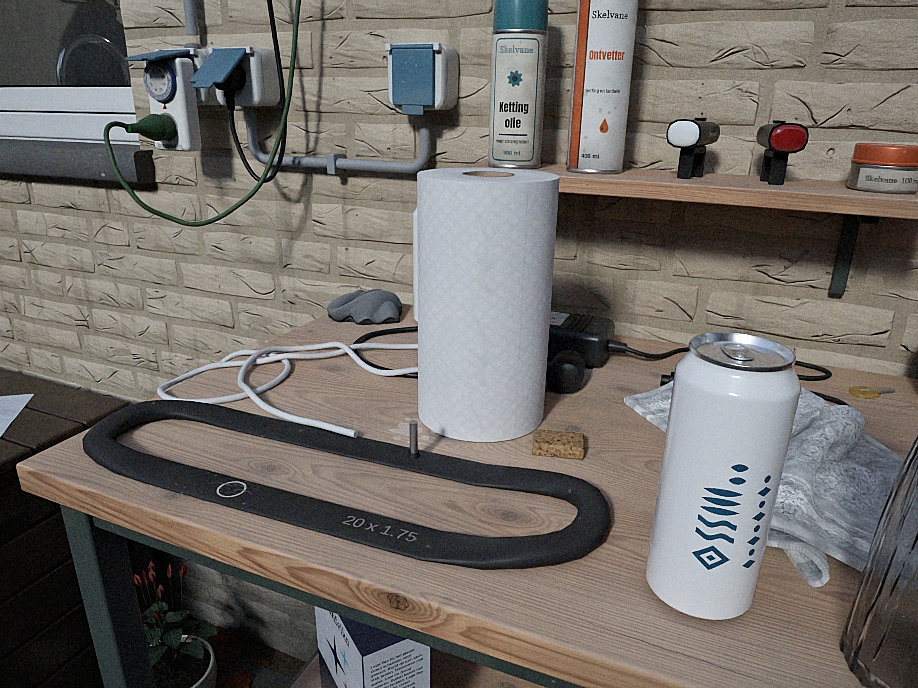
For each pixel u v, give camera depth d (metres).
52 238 1.313
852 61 0.705
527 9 0.725
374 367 0.745
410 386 0.709
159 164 1.139
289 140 1.019
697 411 0.351
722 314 0.843
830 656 0.368
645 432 0.620
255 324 1.169
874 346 0.788
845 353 0.803
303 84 0.978
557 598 0.409
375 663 0.726
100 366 1.375
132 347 1.318
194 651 1.226
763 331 0.830
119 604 0.606
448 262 0.546
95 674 1.303
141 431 0.603
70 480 0.523
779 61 0.732
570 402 0.679
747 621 0.393
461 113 0.898
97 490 0.511
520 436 0.605
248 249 1.119
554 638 0.378
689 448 0.360
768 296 0.817
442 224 0.539
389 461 0.554
